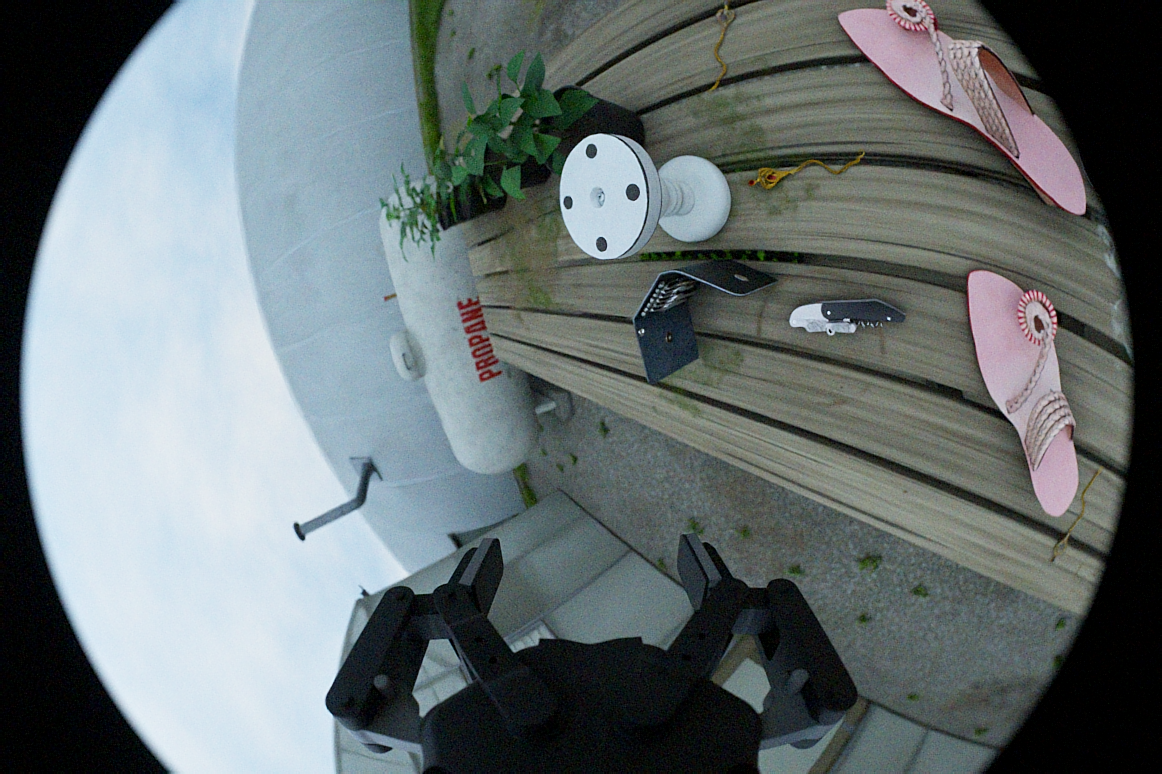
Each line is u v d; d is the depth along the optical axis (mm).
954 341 138
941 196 102
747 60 169
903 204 137
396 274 1675
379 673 52
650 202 206
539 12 934
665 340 366
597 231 260
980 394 122
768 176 229
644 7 191
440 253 1607
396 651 64
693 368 425
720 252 748
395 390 3598
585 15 804
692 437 478
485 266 875
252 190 2228
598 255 273
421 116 2521
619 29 235
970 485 136
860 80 103
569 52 310
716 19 155
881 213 159
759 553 1408
